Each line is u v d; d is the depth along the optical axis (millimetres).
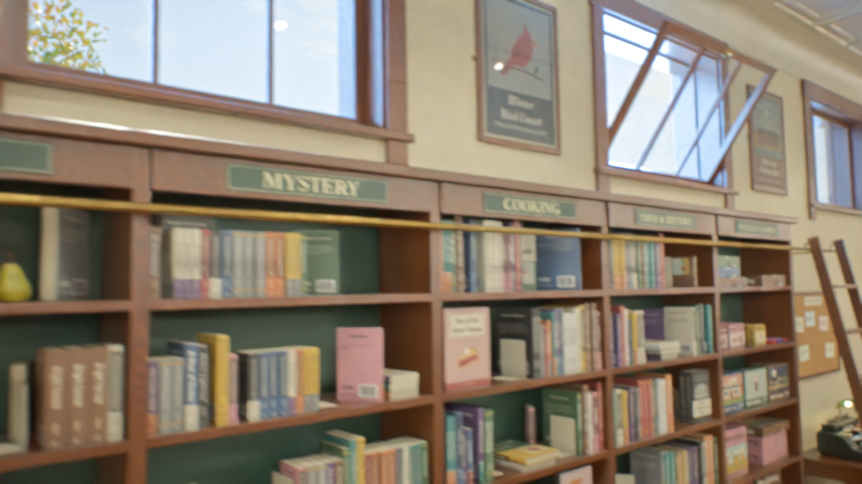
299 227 2129
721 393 3203
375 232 2318
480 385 2238
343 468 1861
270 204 2070
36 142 1404
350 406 1894
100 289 1744
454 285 2194
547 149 2928
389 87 2385
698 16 3872
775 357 3841
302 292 1836
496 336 2553
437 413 2073
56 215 1535
